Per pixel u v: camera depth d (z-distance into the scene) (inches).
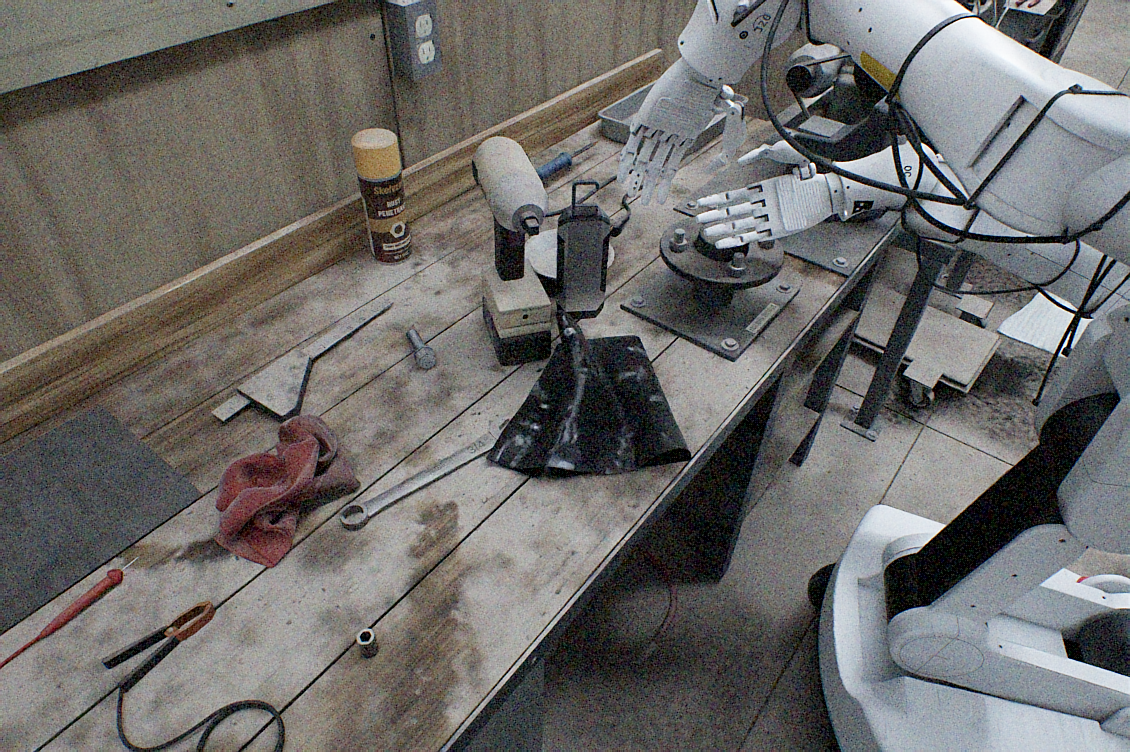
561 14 55.85
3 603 29.21
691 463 35.63
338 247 46.80
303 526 32.30
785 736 60.63
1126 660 47.70
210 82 36.80
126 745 25.32
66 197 33.82
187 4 33.61
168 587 29.94
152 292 38.61
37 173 32.45
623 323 43.46
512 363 40.03
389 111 46.69
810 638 67.07
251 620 28.99
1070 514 36.98
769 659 65.49
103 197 35.11
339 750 25.53
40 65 30.13
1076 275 38.47
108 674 27.25
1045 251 37.67
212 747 25.48
